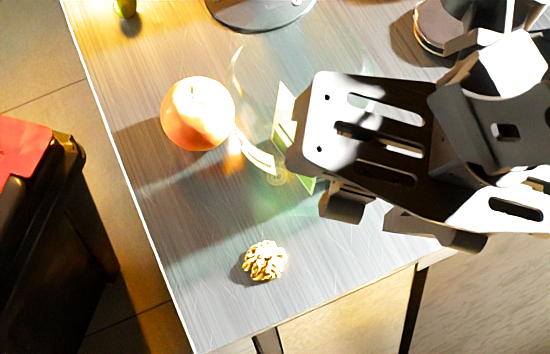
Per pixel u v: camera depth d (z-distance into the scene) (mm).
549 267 849
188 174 686
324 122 349
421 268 657
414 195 355
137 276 1636
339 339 729
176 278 641
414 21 727
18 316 1260
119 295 1619
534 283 880
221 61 740
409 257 634
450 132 314
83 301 1528
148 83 735
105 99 730
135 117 718
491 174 327
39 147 1205
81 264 1471
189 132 658
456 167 341
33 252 1193
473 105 295
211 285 636
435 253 640
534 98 266
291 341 673
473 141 303
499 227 366
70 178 1257
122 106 725
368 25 747
